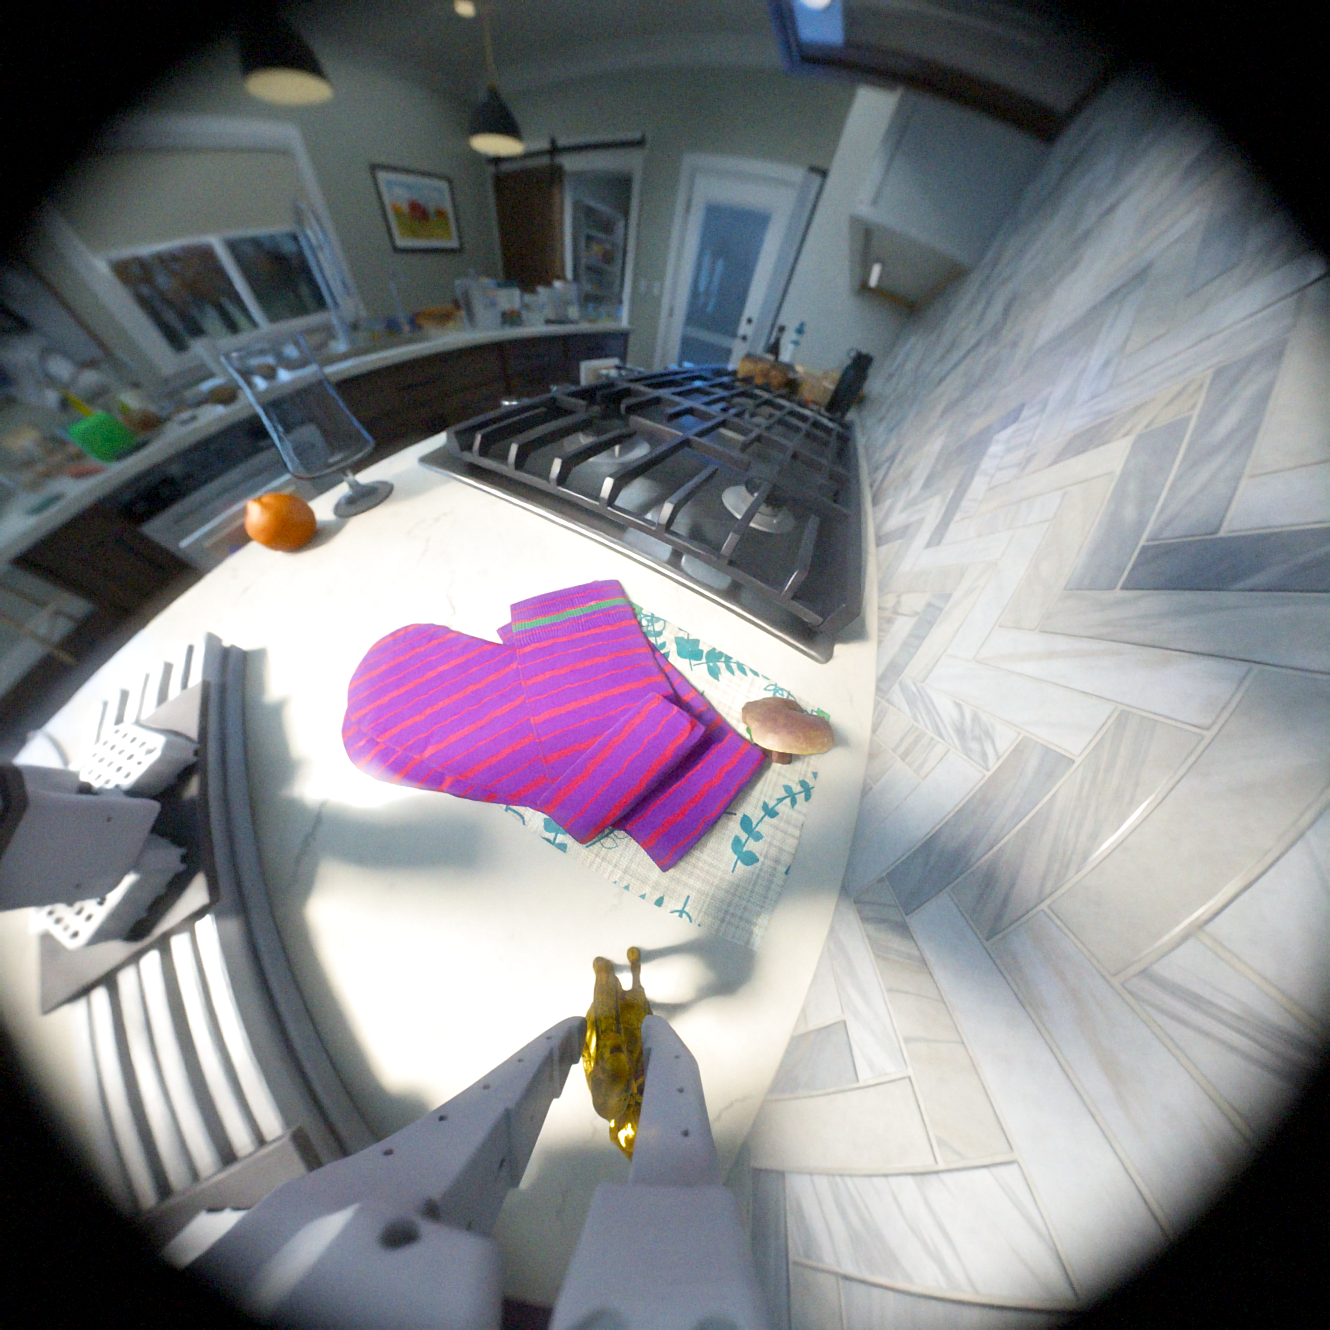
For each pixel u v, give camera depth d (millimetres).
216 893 53
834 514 249
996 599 121
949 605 159
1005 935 53
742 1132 65
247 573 153
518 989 89
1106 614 62
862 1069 58
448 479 247
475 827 120
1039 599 94
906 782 132
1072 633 74
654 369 2307
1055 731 70
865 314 804
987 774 91
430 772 125
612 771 129
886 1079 50
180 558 373
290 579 160
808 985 105
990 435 159
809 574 247
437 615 171
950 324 304
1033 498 109
